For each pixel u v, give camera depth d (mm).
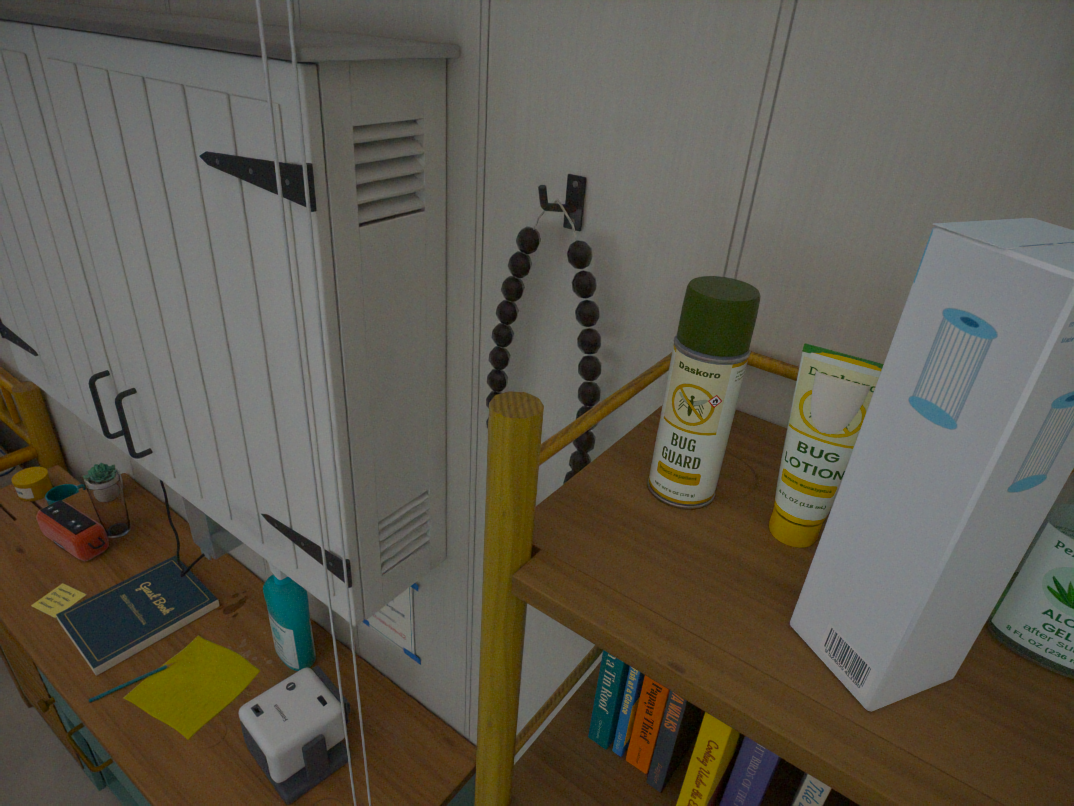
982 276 291
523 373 846
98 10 982
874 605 372
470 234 812
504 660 522
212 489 1081
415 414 908
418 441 933
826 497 484
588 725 749
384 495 915
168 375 1018
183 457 1104
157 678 1353
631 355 739
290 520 960
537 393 845
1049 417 297
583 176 692
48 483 2045
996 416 294
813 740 372
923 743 374
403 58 665
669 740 649
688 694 406
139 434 1206
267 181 687
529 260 729
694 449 511
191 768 1203
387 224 751
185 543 1685
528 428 418
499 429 419
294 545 985
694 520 528
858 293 576
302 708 1168
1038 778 359
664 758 663
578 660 997
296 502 921
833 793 698
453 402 947
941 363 315
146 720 1276
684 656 416
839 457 468
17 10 869
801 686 402
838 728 379
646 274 691
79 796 1762
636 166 654
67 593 1524
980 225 312
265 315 789
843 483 381
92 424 1338
